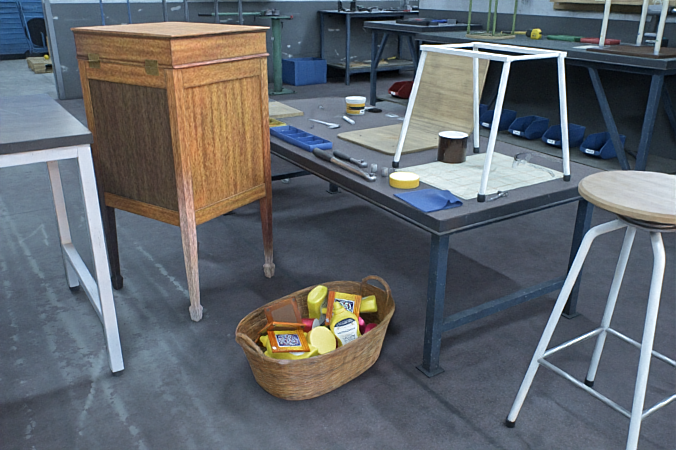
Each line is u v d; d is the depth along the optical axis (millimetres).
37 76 8231
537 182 2059
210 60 2079
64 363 2048
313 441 1709
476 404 1865
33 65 8465
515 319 2341
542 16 4498
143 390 1916
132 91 2094
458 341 2194
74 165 4257
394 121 2964
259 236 3089
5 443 1692
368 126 2856
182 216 2152
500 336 2227
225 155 2255
